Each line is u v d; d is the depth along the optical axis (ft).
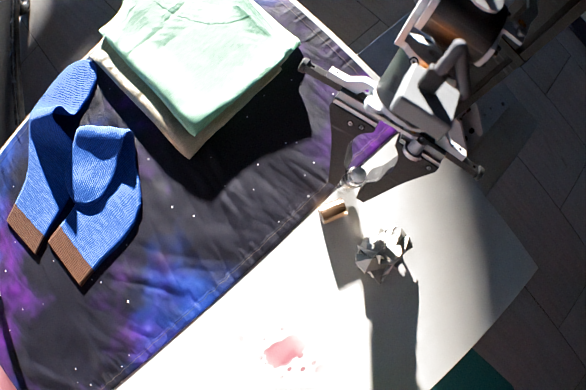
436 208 1.470
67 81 1.439
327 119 1.483
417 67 0.773
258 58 1.435
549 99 4.199
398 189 1.470
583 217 4.053
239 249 1.415
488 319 1.434
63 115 1.433
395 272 1.437
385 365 1.397
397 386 1.389
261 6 1.525
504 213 3.993
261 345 1.384
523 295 3.906
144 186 1.421
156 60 1.402
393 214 1.459
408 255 1.446
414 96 0.735
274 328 1.393
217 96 1.411
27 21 3.976
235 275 1.404
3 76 2.917
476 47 0.785
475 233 1.468
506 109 2.475
